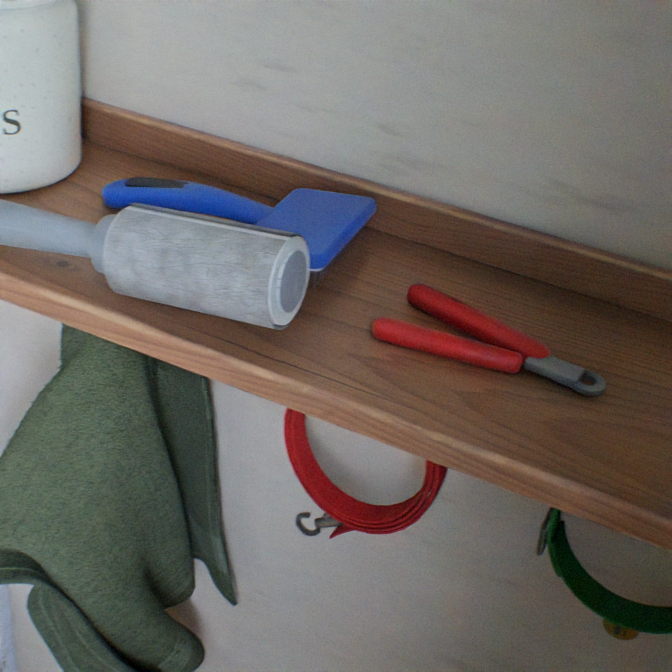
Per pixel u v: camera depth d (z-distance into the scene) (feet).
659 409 1.881
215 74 2.358
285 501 2.888
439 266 2.226
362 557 2.862
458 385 1.879
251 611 3.165
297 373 1.860
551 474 1.705
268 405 2.751
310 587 3.005
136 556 2.653
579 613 2.630
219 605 3.216
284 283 1.833
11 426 3.244
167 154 2.466
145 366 2.540
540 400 1.867
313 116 2.302
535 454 1.741
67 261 2.091
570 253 2.151
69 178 2.386
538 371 1.908
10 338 3.059
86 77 2.513
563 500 1.707
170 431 2.864
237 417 2.818
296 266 1.859
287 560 2.994
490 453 1.734
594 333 2.069
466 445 1.746
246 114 2.372
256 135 2.386
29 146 2.240
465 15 2.058
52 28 2.156
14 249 2.108
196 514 2.920
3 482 2.458
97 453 2.486
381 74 2.189
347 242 2.100
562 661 2.728
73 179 2.384
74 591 2.555
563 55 2.013
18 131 2.208
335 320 2.013
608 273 2.136
